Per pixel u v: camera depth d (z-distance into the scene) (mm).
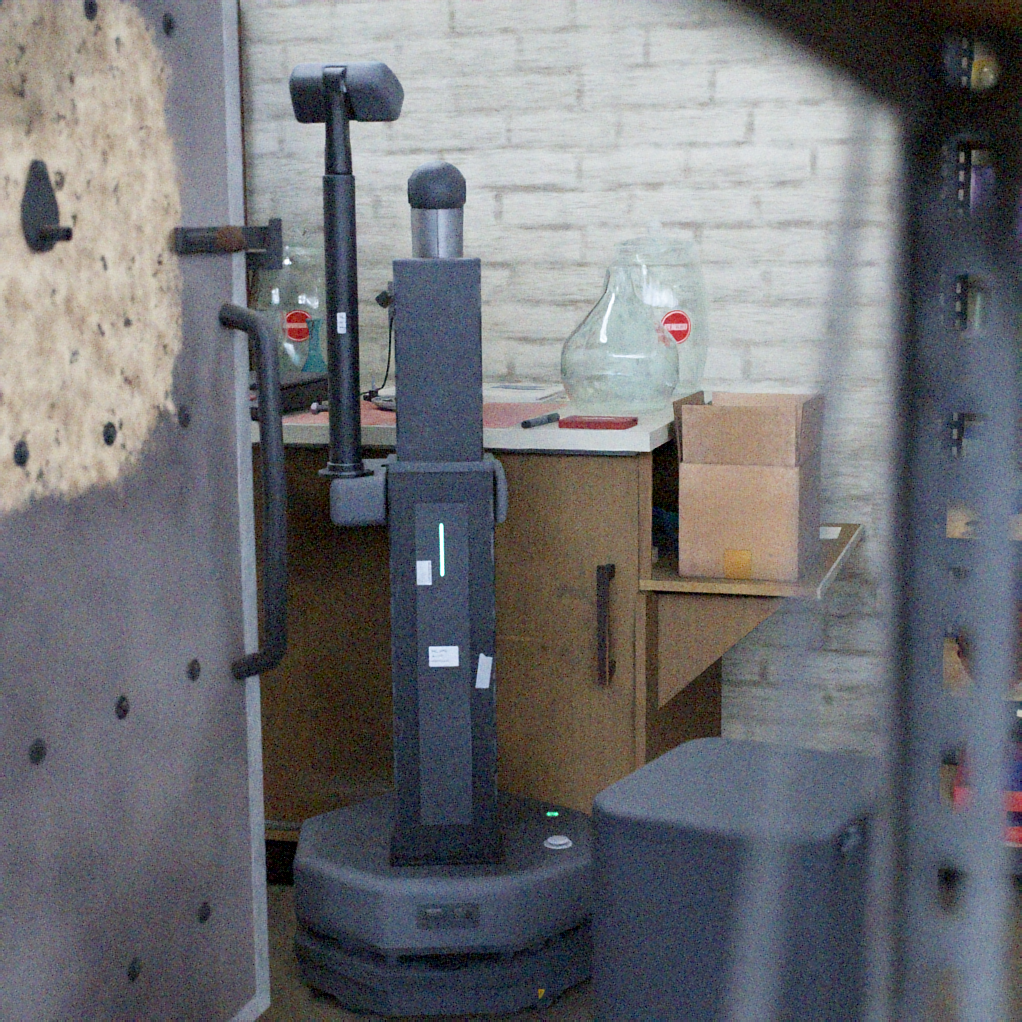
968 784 596
